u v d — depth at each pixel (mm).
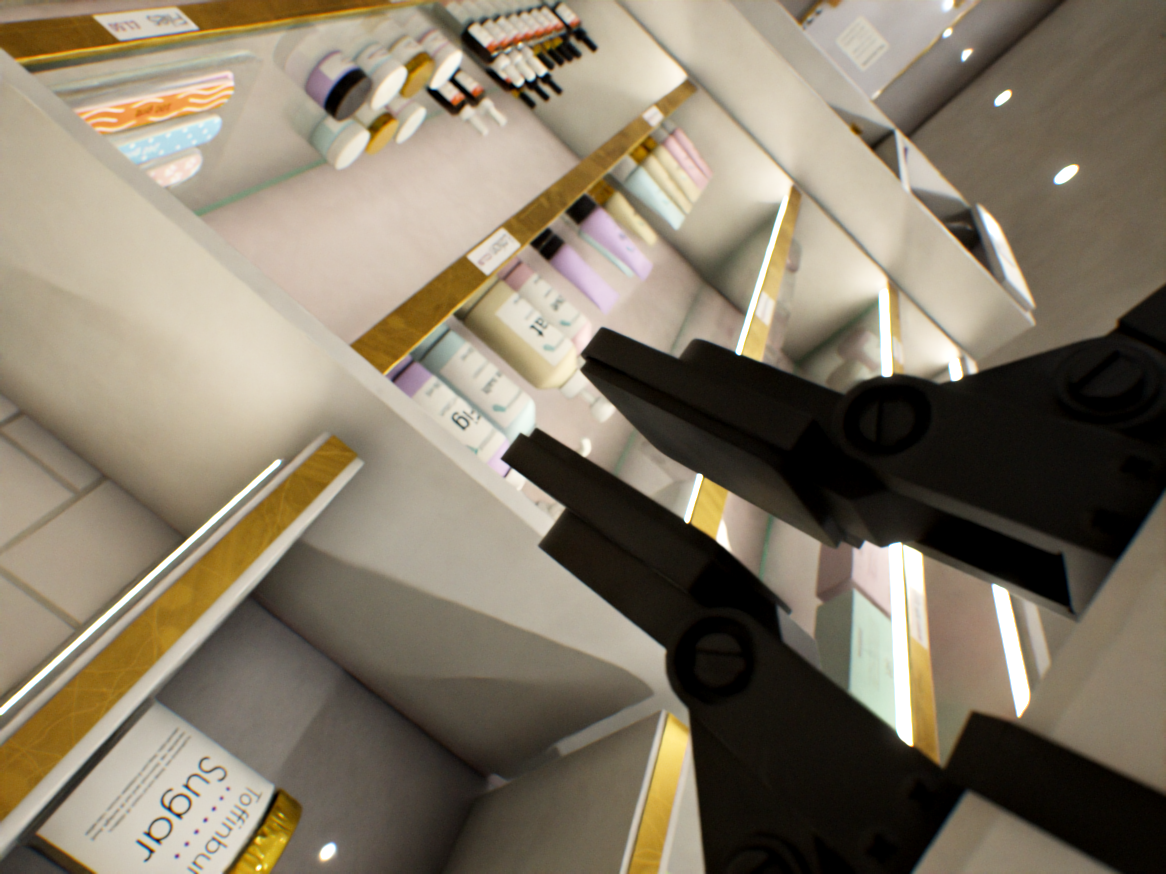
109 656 322
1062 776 57
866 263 1447
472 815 620
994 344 1475
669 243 1540
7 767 281
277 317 451
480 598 532
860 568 930
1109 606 64
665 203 1146
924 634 737
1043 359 86
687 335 1357
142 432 545
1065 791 57
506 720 601
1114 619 62
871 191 1395
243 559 382
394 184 1050
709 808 82
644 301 1326
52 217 462
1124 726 57
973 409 82
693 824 601
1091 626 64
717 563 88
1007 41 4817
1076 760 57
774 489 101
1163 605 60
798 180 1422
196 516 580
